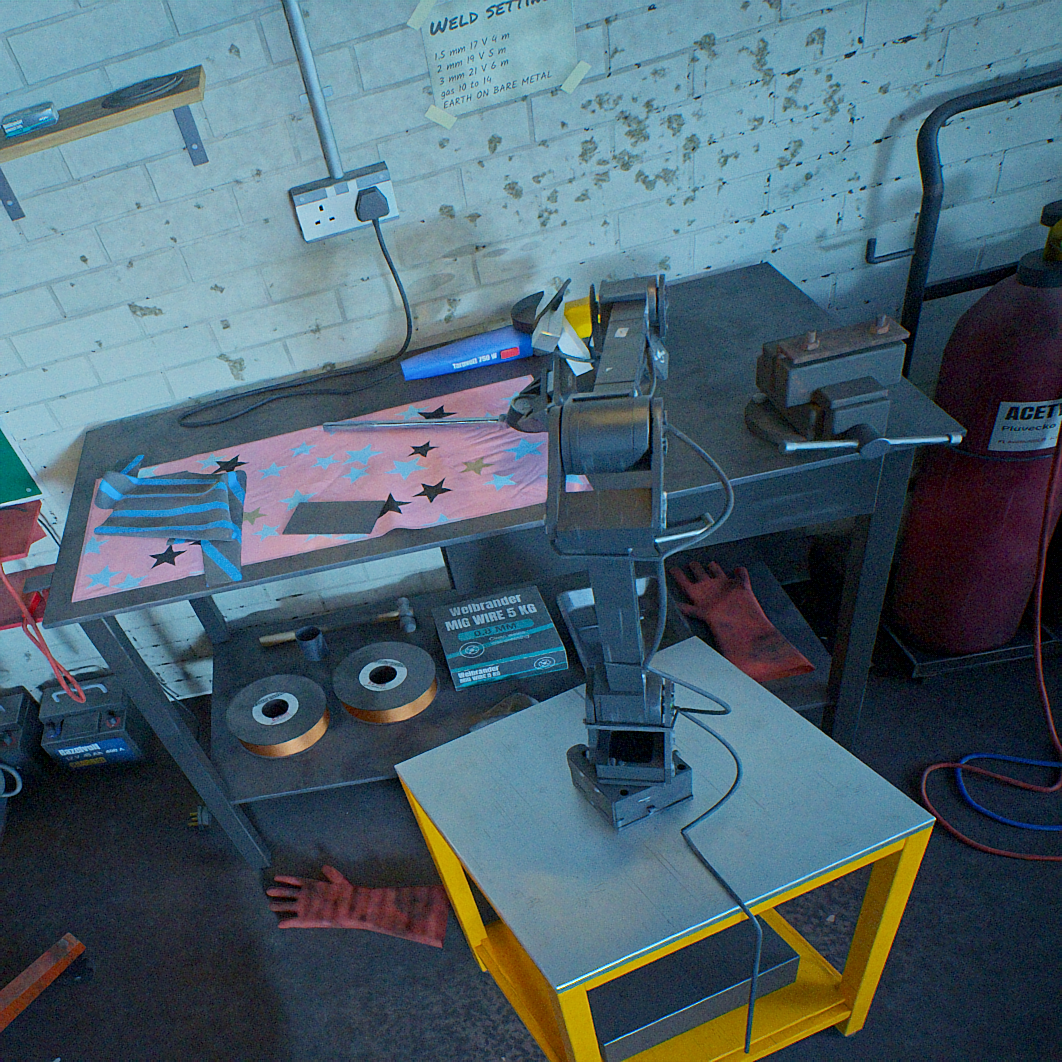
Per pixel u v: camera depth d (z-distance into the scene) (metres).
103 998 1.877
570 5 1.336
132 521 1.512
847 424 1.128
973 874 1.605
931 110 1.448
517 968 1.551
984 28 1.369
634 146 1.478
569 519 0.763
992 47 1.387
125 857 2.126
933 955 1.529
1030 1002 1.444
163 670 2.378
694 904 1.010
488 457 1.386
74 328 1.686
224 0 1.324
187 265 1.605
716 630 1.784
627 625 0.878
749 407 1.276
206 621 2.126
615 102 1.431
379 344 1.721
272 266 1.609
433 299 1.659
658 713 1.015
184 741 1.660
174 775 2.270
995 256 1.621
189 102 1.280
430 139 1.464
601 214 1.555
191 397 1.795
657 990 1.372
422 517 1.322
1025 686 1.838
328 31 1.355
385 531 1.316
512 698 1.800
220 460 1.591
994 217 1.572
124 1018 1.833
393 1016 1.693
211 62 1.381
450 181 1.511
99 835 2.194
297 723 1.855
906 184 1.529
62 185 1.504
